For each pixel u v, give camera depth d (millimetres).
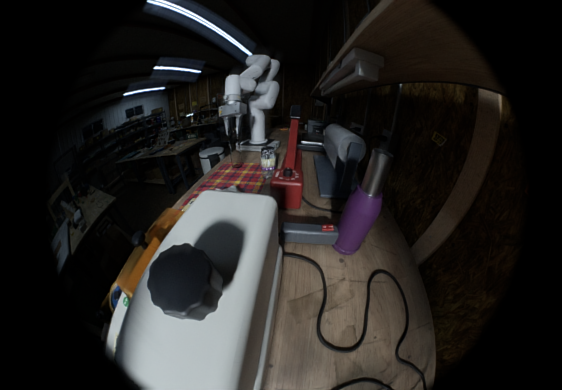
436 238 200
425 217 268
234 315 51
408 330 107
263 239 99
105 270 404
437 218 209
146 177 1955
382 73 228
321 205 436
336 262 274
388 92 402
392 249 286
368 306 177
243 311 55
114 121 1992
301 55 3064
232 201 127
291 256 283
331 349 120
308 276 249
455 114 120
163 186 2100
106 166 1620
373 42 104
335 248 298
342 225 268
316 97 1332
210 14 613
